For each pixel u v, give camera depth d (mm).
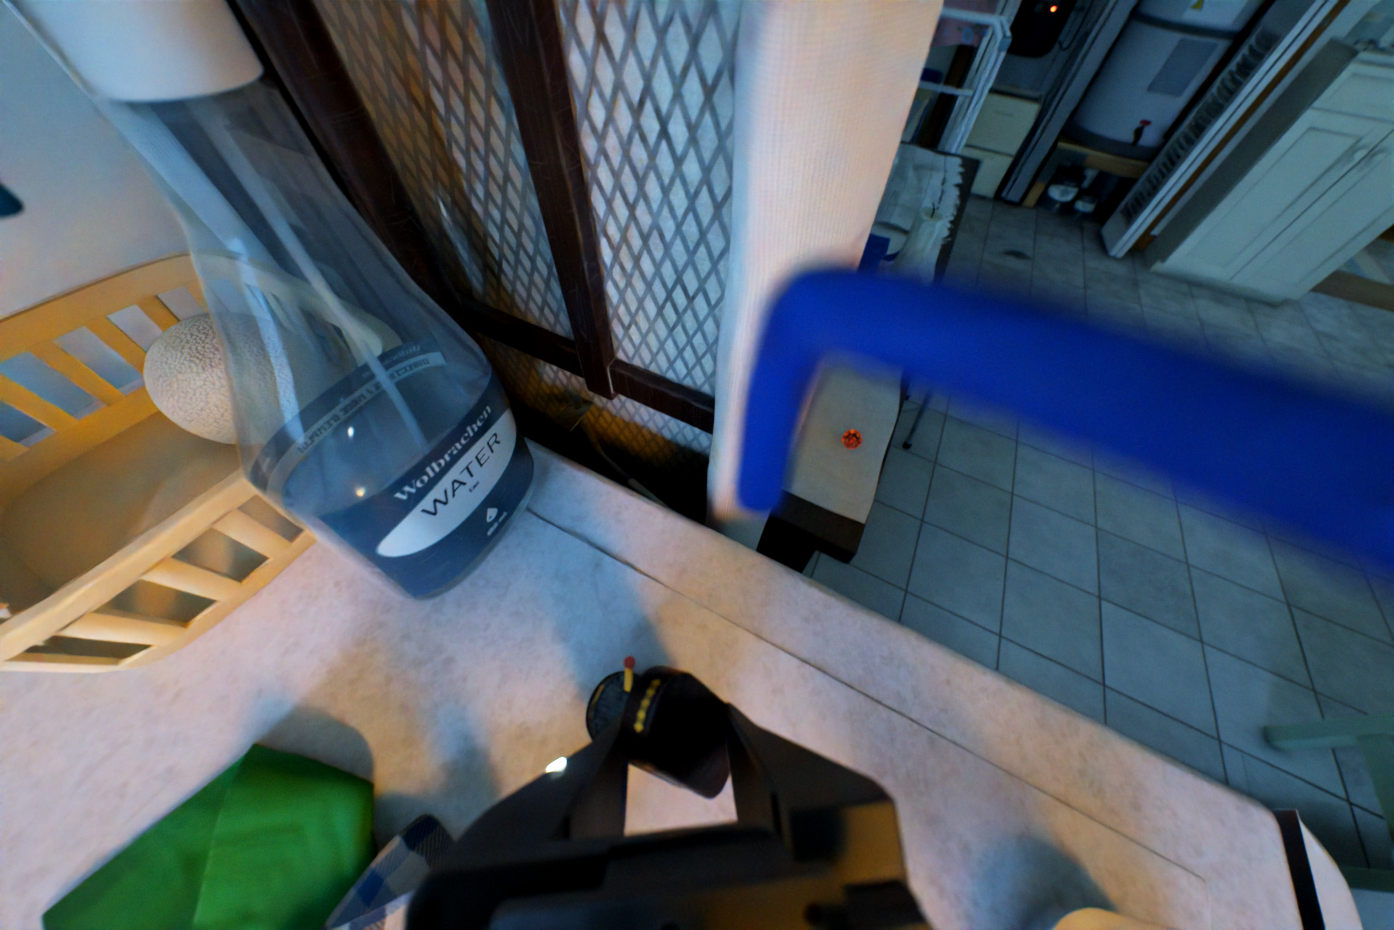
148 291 272
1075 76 2306
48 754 184
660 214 193
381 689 204
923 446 1575
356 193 191
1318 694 1147
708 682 213
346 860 162
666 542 256
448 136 216
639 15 143
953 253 2395
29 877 163
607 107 169
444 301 241
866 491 540
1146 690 1130
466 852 76
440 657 213
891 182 1070
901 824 185
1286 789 1019
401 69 202
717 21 134
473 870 72
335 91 165
